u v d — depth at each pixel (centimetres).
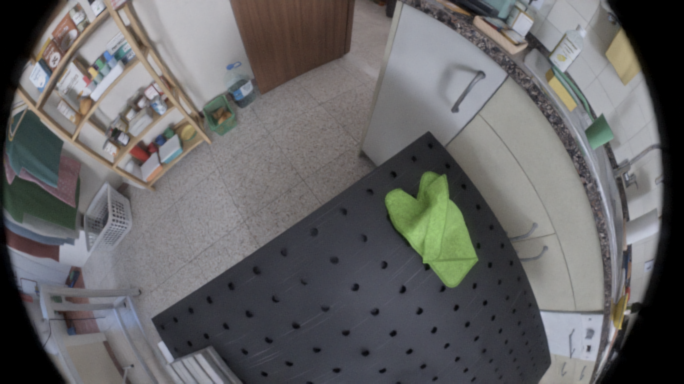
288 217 99.0
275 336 22.2
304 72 134.7
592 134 13.7
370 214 28.9
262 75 112.1
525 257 38.5
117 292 54.3
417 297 24.6
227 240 93.4
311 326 23.1
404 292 25.0
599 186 11.3
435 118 48.9
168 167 97.8
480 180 45.9
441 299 24.3
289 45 104.5
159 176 96.1
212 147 112.4
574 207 18.9
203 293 23.6
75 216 37.5
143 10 32.1
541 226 30.3
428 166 32.0
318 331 22.8
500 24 20.2
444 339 21.8
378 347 21.9
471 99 35.0
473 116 39.0
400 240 27.6
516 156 31.4
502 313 22.3
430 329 22.6
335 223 28.4
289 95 127.5
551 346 23.1
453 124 44.5
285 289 24.9
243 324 22.5
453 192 30.4
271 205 100.8
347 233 27.9
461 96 33.3
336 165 109.5
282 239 27.3
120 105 60.2
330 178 106.8
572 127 15.0
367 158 111.5
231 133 116.1
